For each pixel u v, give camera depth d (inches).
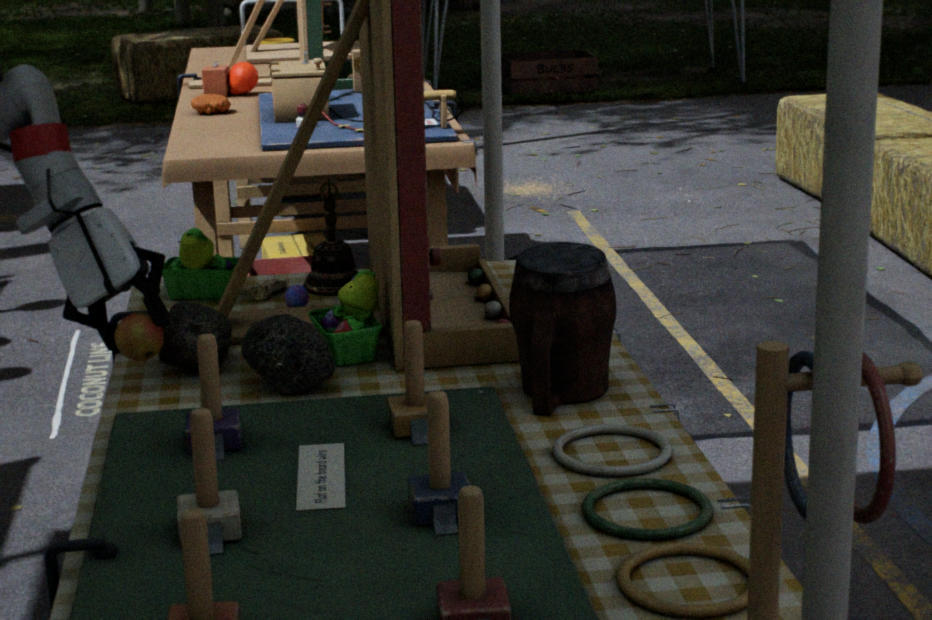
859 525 124.84
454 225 222.59
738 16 459.25
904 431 143.90
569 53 340.81
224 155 130.13
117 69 334.53
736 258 202.55
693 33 423.61
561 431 68.96
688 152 269.12
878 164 205.18
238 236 218.99
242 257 82.10
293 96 140.20
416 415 66.97
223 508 57.81
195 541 48.42
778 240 210.85
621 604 53.48
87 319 75.30
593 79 330.19
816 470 40.53
